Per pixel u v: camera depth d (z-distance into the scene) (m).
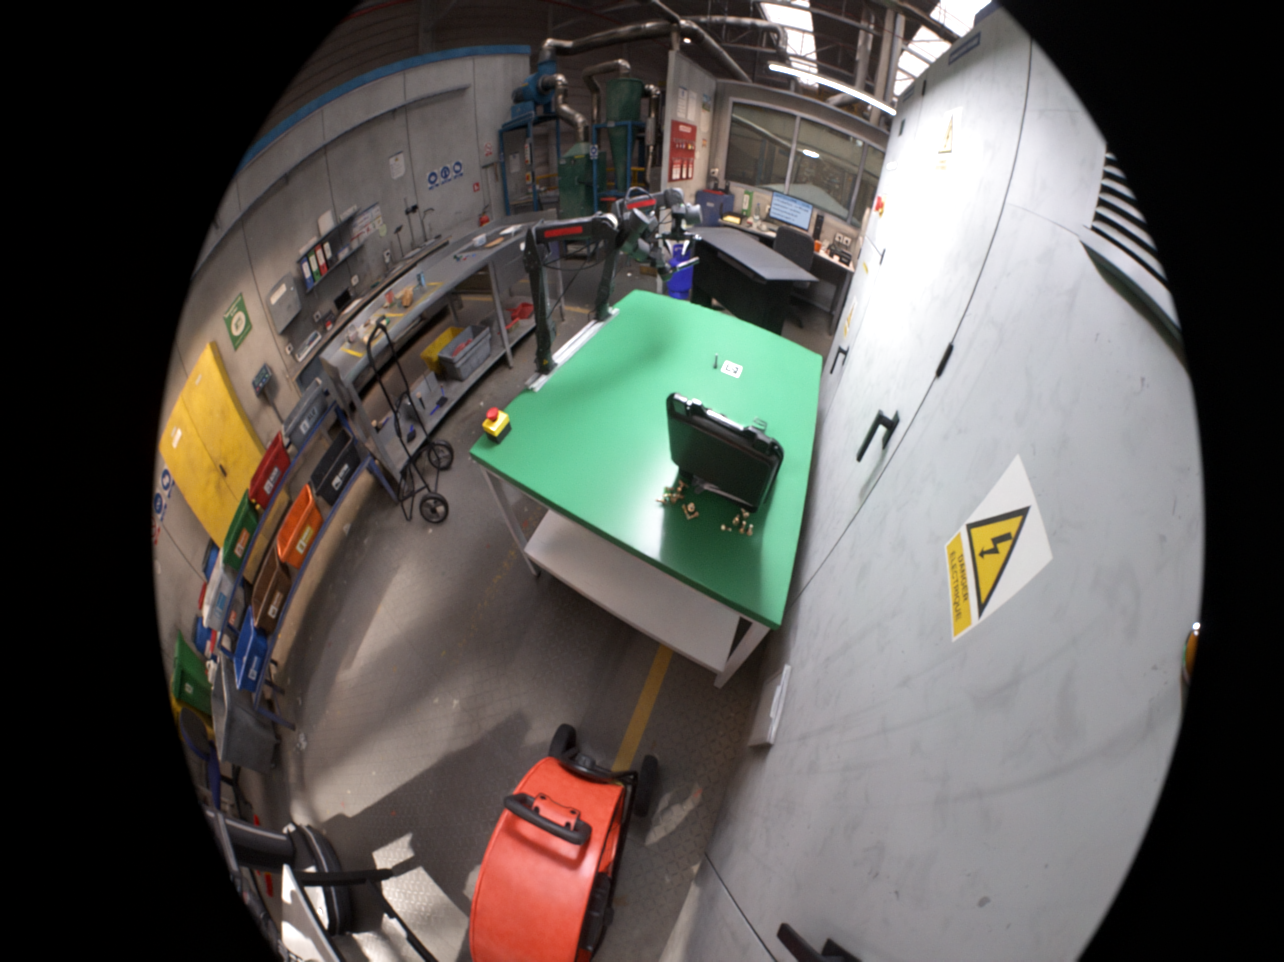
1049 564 0.131
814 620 0.799
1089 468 0.085
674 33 1.419
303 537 0.860
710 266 2.342
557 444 0.906
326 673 0.959
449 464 1.755
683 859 0.950
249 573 0.828
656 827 1.010
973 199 0.230
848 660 0.523
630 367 1.119
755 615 0.713
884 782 0.282
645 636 1.397
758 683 1.185
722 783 1.113
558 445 0.904
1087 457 0.087
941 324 0.395
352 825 0.622
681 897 0.867
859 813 0.299
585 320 2.750
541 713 1.181
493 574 1.459
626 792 1.070
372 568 1.352
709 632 1.193
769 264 1.934
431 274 1.552
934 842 0.158
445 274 1.482
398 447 1.606
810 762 0.508
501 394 2.150
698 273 2.525
